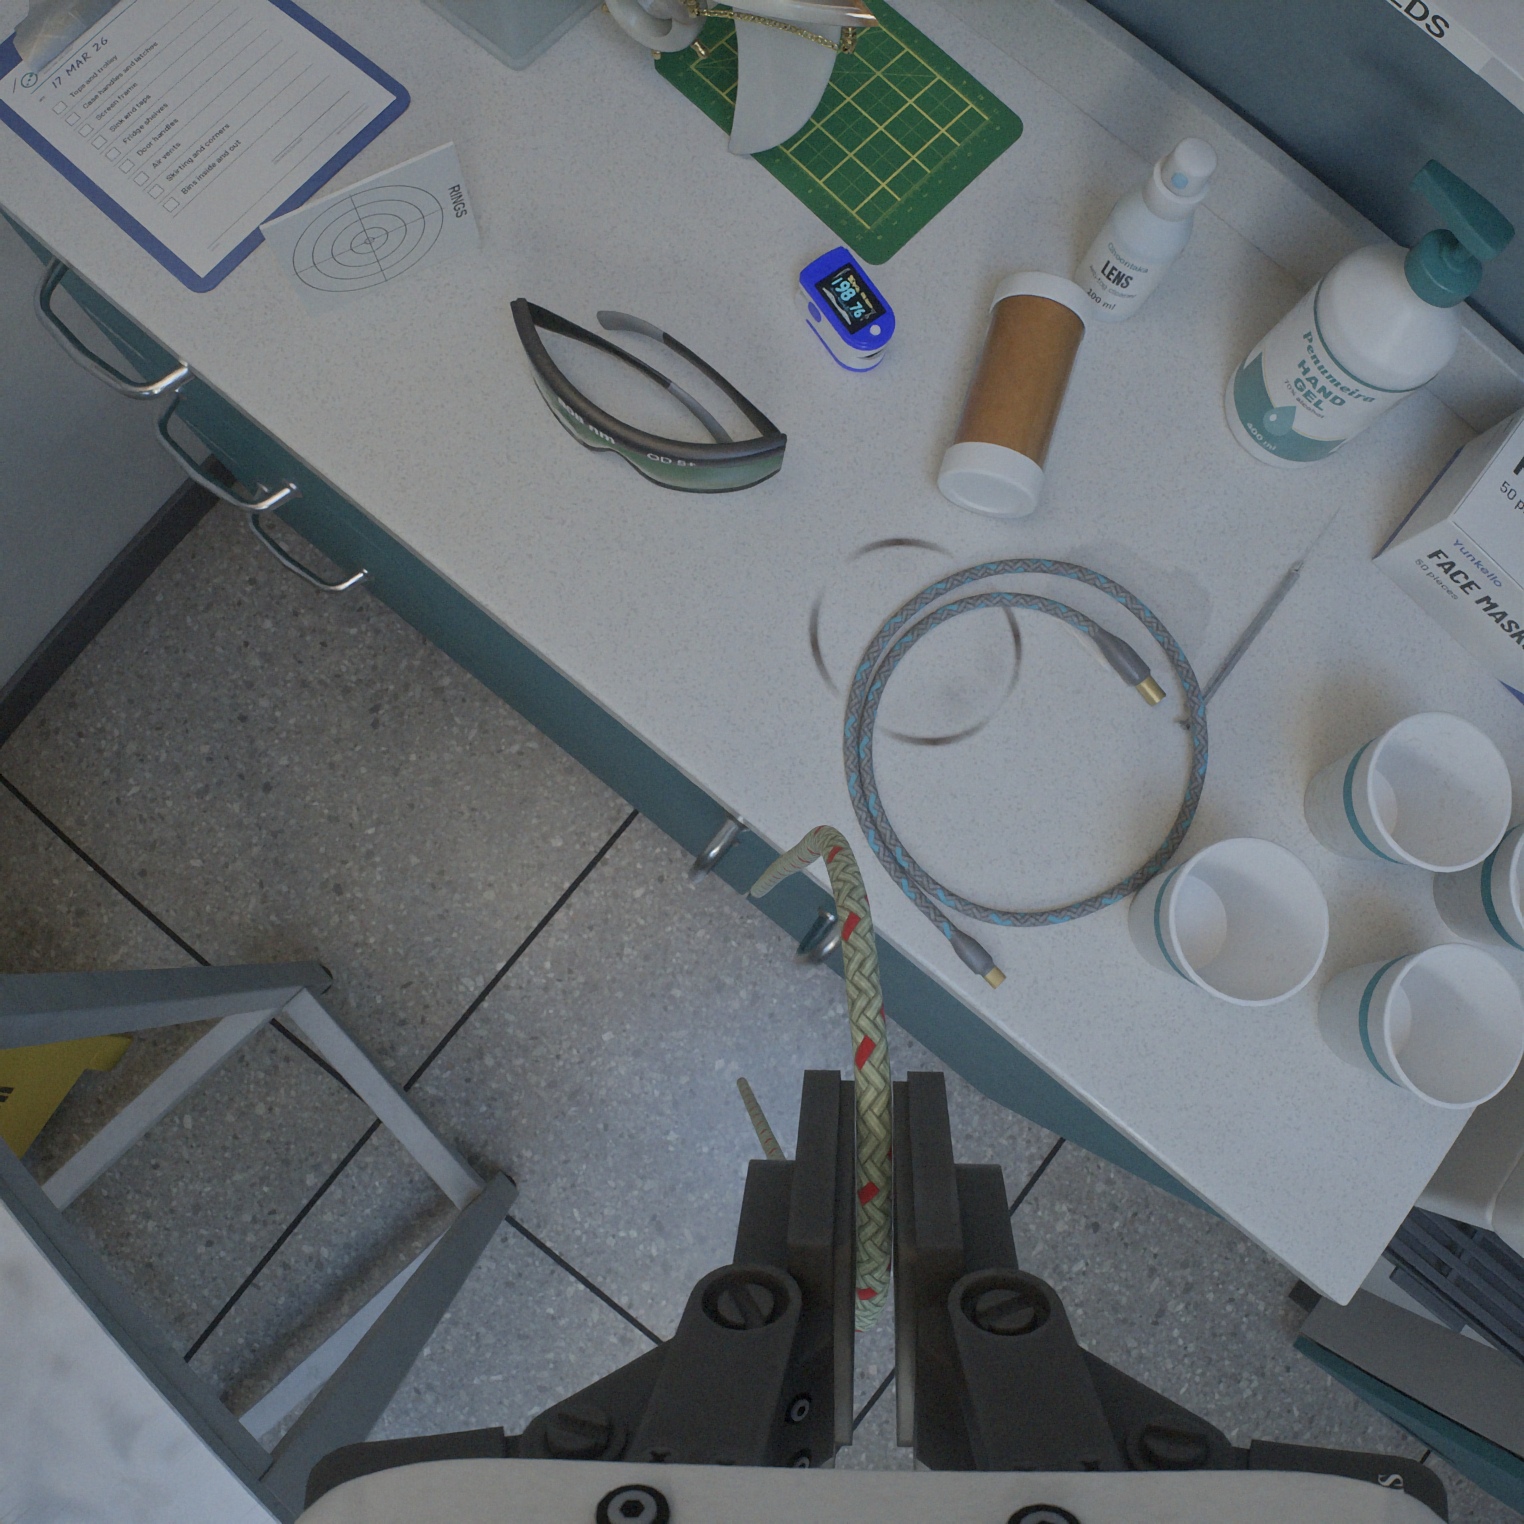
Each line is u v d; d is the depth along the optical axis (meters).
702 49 0.628
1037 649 0.668
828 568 0.664
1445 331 0.565
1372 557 0.693
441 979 1.483
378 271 0.648
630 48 0.697
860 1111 0.167
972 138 0.706
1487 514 0.622
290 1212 1.430
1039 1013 0.640
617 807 1.531
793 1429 0.131
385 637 1.535
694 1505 0.096
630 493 0.660
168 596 1.518
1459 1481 1.502
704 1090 1.492
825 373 0.679
